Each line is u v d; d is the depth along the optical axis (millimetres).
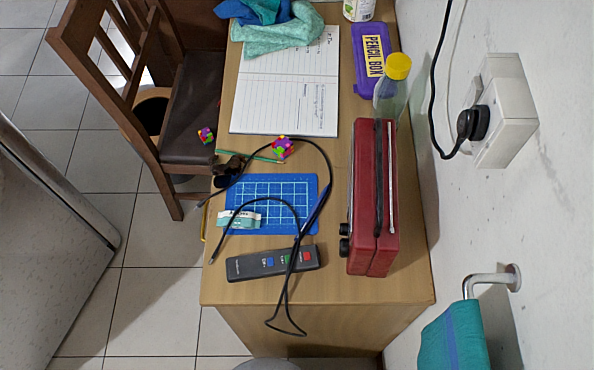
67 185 1228
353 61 1035
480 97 489
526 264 460
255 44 1040
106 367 1417
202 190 1720
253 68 1015
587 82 360
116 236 1542
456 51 671
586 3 361
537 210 438
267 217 843
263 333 1043
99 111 1898
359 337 1099
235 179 876
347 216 816
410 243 823
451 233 696
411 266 802
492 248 543
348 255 749
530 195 451
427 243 824
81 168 1764
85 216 1333
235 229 831
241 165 900
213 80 1396
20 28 2132
